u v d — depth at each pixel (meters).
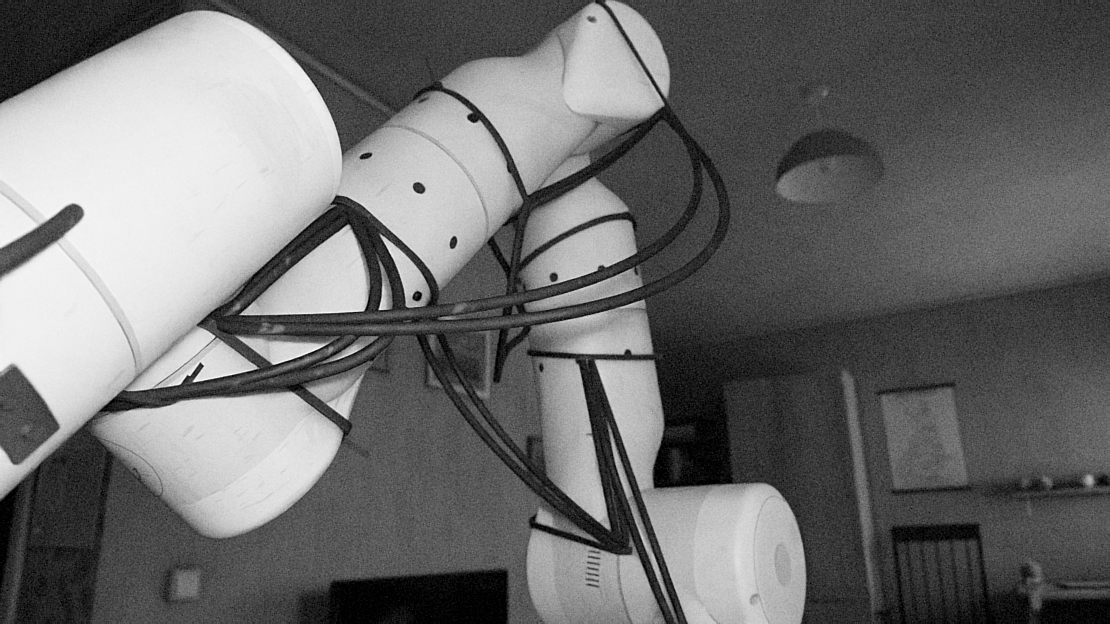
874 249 3.939
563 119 0.519
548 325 0.595
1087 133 2.784
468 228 0.453
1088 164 3.028
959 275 4.368
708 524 0.512
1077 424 4.260
